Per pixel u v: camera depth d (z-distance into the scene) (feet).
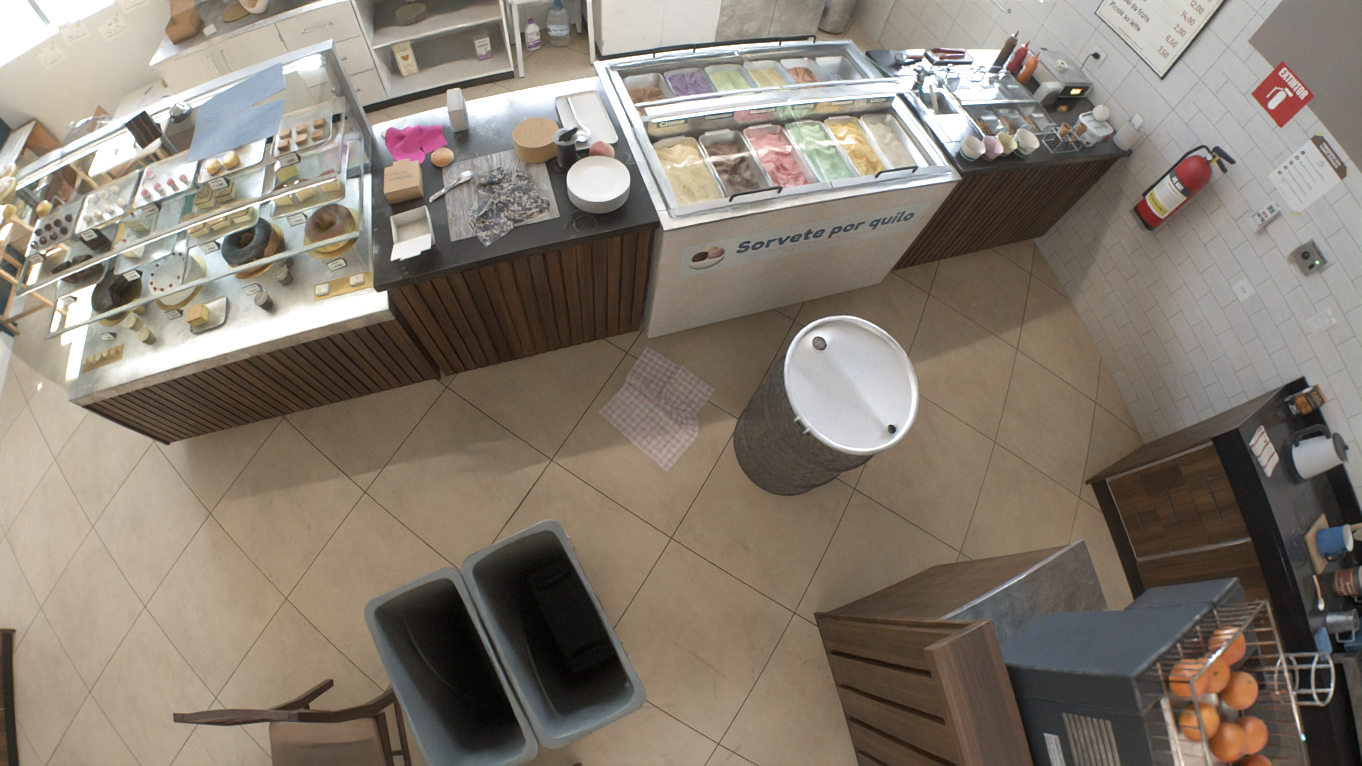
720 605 6.361
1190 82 4.811
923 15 9.860
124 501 6.861
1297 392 3.938
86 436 7.334
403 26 9.296
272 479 7.098
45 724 5.121
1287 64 3.317
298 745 4.340
